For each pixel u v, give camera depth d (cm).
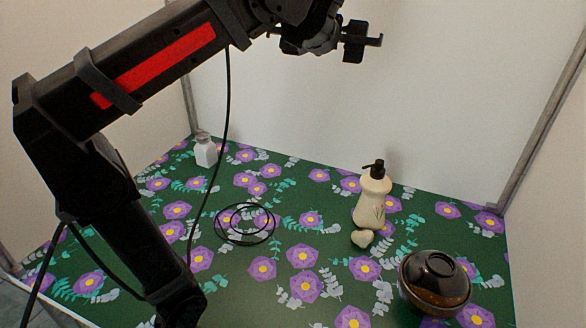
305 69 80.4
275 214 77.8
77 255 68.1
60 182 27.3
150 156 93.3
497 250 69.2
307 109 86.3
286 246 70.0
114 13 72.8
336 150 89.5
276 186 86.2
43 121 24.5
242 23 31.7
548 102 62.2
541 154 64.5
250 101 92.8
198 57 30.8
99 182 29.2
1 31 55.0
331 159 91.9
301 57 79.1
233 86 92.5
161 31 27.9
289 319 57.0
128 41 27.8
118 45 27.9
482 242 70.9
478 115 69.4
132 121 84.5
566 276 44.9
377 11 66.7
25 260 67.1
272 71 84.6
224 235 72.2
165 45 28.5
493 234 72.8
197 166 93.3
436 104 71.8
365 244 68.0
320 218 76.7
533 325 50.3
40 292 61.2
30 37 59.0
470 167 76.3
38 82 27.8
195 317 47.5
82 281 63.1
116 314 57.7
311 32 36.9
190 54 30.2
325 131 87.7
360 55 47.9
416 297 51.4
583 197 45.8
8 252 62.5
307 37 37.4
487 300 60.0
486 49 62.4
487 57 63.0
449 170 78.9
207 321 56.7
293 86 84.4
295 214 77.8
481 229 74.0
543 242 54.1
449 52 65.3
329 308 58.7
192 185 86.5
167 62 29.4
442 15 62.4
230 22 30.7
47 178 26.5
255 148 100.9
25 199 64.9
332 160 91.9
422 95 72.0
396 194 83.6
